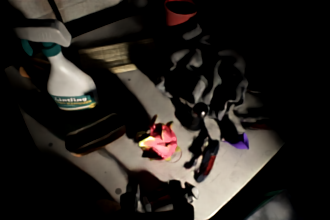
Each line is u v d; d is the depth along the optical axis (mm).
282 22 749
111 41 631
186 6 651
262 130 545
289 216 459
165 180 451
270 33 770
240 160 496
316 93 1986
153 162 466
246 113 565
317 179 1531
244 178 475
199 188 451
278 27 740
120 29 662
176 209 168
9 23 268
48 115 487
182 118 531
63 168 433
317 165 1592
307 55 858
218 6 780
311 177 1534
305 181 1511
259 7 775
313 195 1463
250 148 515
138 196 200
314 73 2131
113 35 644
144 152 421
